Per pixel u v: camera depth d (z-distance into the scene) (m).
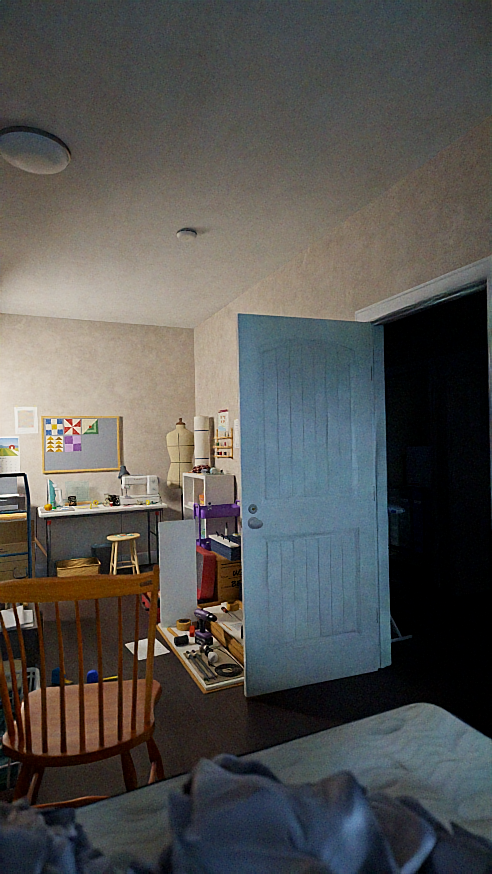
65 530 5.216
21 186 2.584
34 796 1.850
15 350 5.032
